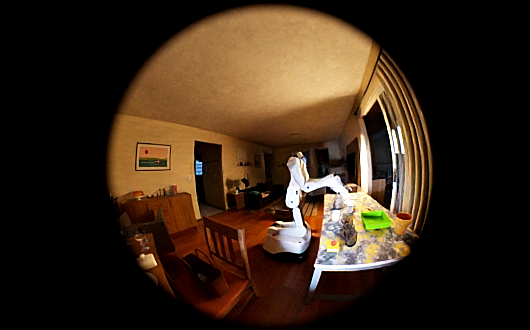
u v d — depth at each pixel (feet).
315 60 2.427
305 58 2.413
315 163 16.757
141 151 3.401
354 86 3.317
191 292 0.724
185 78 2.445
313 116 7.559
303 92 4.673
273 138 13.732
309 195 14.584
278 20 0.972
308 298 1.170
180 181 6.173
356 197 4.076
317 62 2.509
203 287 0.933
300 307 1.097
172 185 5.528
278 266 3.113
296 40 1.657
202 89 3.517
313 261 3.089
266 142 15.593
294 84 4.070
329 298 0.942
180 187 6.113
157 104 2.991
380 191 4.678
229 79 3.383
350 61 1.958
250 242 5.004
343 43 1.311
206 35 1.067
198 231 5.447
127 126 2.245
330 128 9.997
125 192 2.218
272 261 3.455
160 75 1.610
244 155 13.261
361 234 1.599
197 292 0.785
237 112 6.501
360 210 2.790
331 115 7.078
